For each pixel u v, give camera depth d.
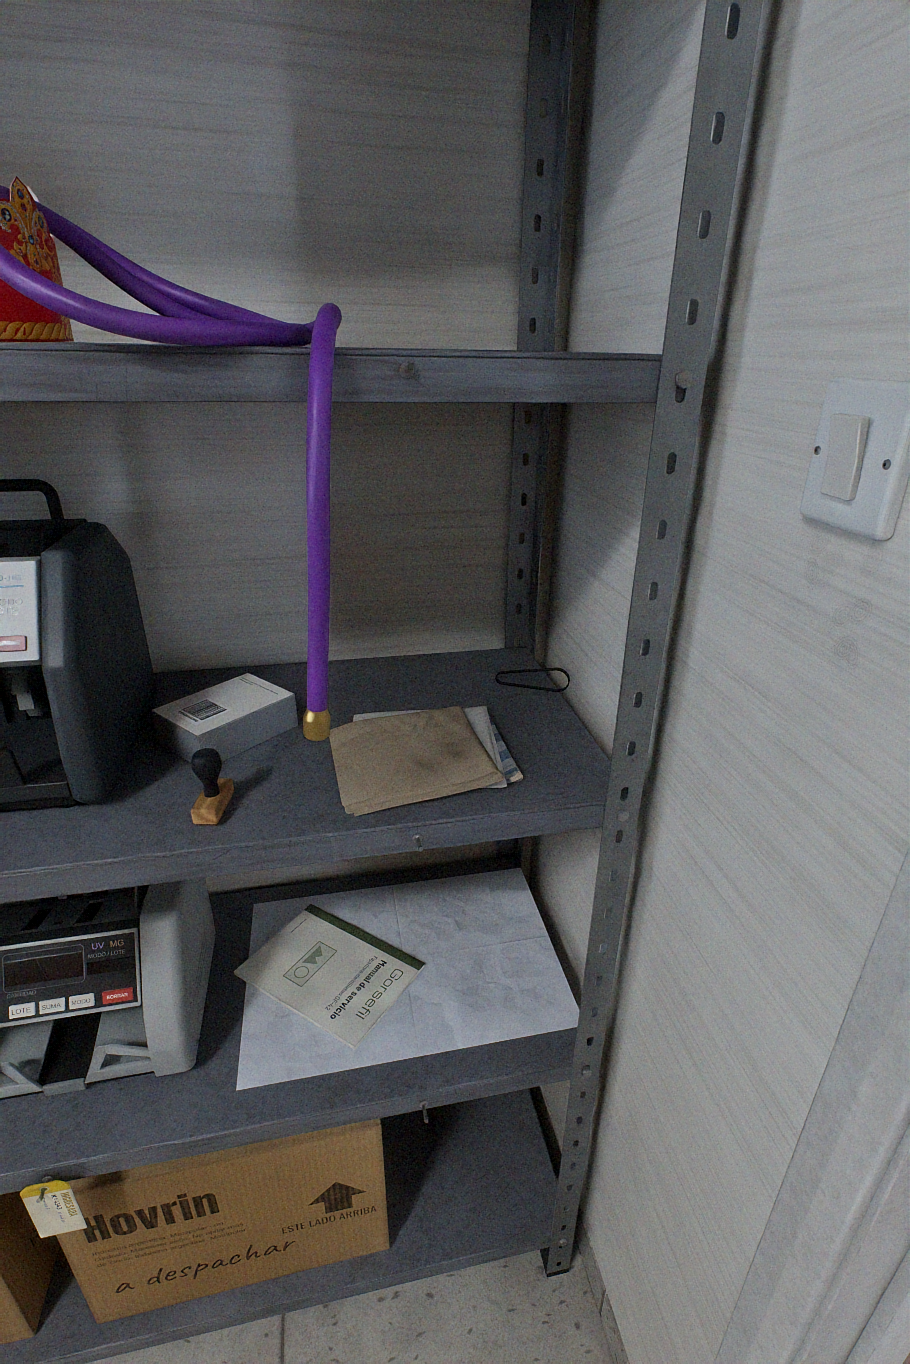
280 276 0.737
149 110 0.656
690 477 0.576
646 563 0.545
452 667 0.912
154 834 0.592
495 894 1.065
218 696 0.739
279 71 0.664
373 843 0.613
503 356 0.459
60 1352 0.862
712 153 0.430
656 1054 0.735
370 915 1.022
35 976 0.732
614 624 0.753
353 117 0.691
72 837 0.587
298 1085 0.786
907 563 0.369
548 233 0.762
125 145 0.664
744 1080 0.568
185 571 0.849
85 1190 0.768
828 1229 0.460
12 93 0.631
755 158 0.464
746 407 0.495
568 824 0.652
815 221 0.414
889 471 0.361
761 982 0.533
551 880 1.066
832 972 0.453
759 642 0.501
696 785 0.607
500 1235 0.984
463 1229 0.990
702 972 0.623
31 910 0.810
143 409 0.764
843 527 0.397
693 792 0.613
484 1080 0.796
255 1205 0.853
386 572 0.904
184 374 0.425
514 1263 1.046
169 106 0.658
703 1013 0.627
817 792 0.453
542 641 0.998
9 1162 0.707
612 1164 0.897
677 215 0.564
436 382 0.457
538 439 0.858
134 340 0.734
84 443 0.766
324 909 1.031
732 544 0.525
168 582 0.851
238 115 0.672
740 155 0.479
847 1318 0.499
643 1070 0.772
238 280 0.730
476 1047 0.833
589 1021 0.784
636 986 0.773
